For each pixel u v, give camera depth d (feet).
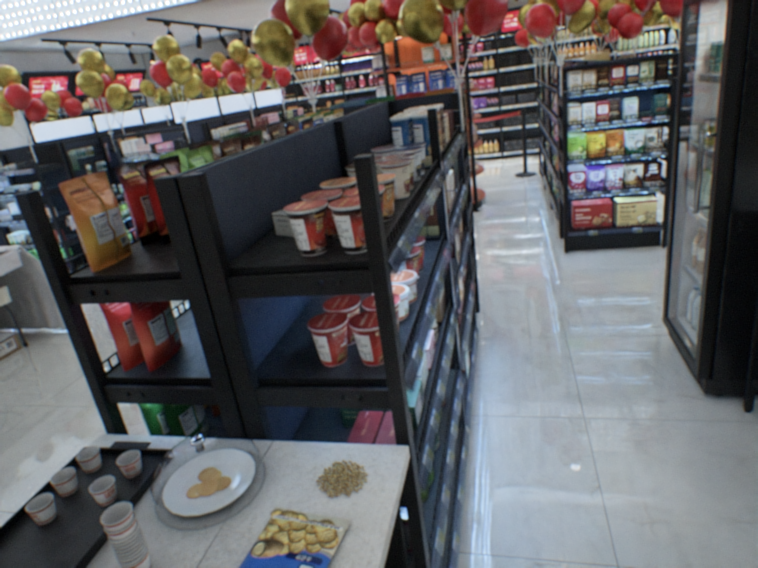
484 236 17.186
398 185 4.904
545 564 5.858
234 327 3.713
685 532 5.992
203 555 3.043
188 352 4.563
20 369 12.524
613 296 11.827
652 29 27.140
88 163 21.292
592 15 12.499
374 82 30.160
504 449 7.675
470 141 19.239
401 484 3.424
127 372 4.368
